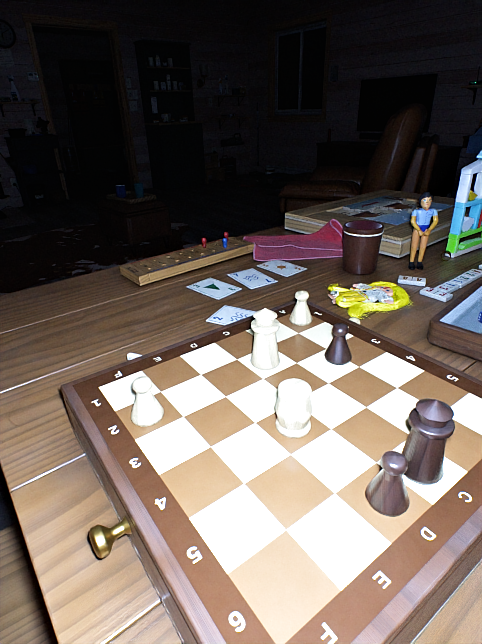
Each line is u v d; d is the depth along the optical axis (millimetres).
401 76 4663
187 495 281
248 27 6238
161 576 245
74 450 406
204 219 4323
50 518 338
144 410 340
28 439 422
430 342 561
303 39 5656
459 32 4082
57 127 7860
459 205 827
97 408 367
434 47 4302
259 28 6075
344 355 413
